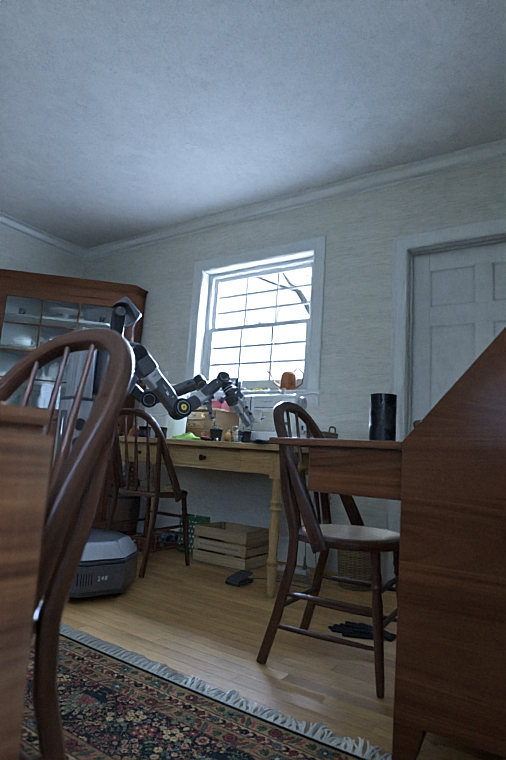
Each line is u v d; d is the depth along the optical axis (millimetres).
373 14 2059
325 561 1934
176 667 1570
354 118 2728
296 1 2024
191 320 3989
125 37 2264
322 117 2739
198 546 3112
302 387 3443
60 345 972
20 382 1005
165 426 3135
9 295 3979
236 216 3873
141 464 4057
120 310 2541
